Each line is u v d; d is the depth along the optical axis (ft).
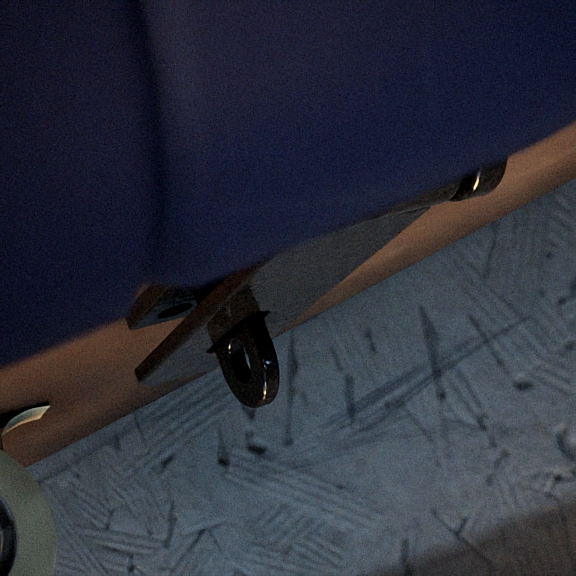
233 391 0.920
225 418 1.332
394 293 1.206
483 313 1.152
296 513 1.285
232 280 0.782
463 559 1.177
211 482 1.347
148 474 1.399
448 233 1.100
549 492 1.123
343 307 1.240
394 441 1.214
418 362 1.194
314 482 1.270
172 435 1.375
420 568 1.204
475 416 1.162
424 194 0.676
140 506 1.409
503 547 1.152
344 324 1.240
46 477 1.494
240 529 1.328
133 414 1.407
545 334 1.118
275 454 1.297
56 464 1.483
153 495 1.396
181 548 1.377
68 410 1.237
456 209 1.024
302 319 1.230
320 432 1.263
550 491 1.122
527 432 1.133
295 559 1.289
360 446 1.237
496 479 1.153
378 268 1.133
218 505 1.344
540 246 1.116
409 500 1.208
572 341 1.103
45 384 1.086
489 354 1.151
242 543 1.328
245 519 1.324
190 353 0.916
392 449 1.216
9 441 1.282
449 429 1.179
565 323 1.106
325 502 1.264
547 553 1.126
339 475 1.253
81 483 1.461
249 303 0.829
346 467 1.247
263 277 0.774
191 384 1.356
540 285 1.118
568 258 1.101
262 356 0.870
